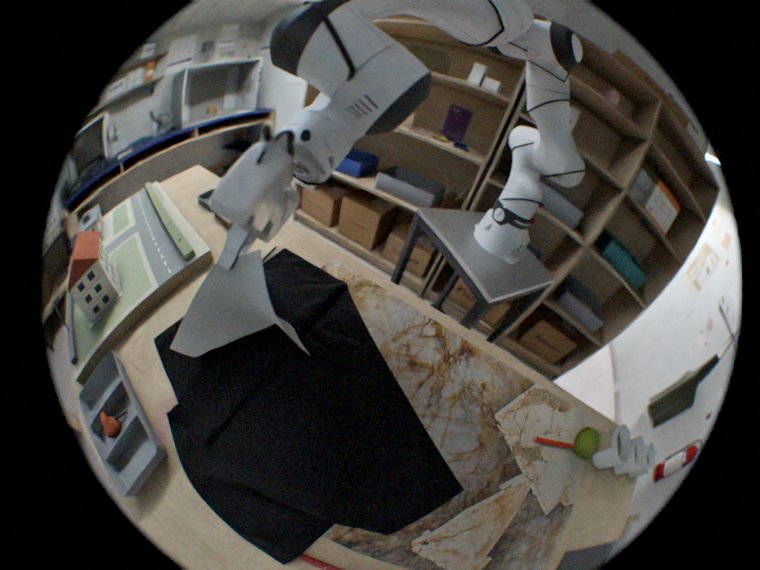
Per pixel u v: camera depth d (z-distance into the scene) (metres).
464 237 0.659
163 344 0.238
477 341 0.417
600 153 0.734
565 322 1.265
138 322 0.234
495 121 0.980
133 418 0.124
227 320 0.262
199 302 0.221
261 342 0.299
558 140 0.355
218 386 0.238
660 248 0.673
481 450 0.275
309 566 0.107
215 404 0.221
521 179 0.503
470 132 1.094
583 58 0.380
